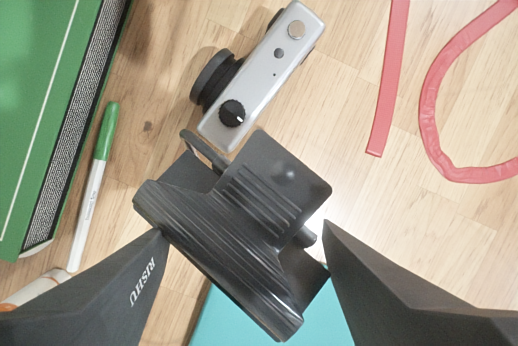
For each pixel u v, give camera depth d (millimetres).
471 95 258
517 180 269
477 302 279
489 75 258
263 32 244
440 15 250
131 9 236
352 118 255
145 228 255
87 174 247
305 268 112
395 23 248
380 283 81
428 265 272
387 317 79
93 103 239
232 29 242
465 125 261
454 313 57
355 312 97
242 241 105
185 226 107
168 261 259
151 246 103
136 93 243
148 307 103
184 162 120
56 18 192
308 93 251
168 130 247
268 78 187
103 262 89
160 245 110
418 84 255
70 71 196
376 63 251
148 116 245
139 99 244
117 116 238
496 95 260
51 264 253
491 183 268
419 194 265
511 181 268
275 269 103
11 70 194
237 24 242
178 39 241
